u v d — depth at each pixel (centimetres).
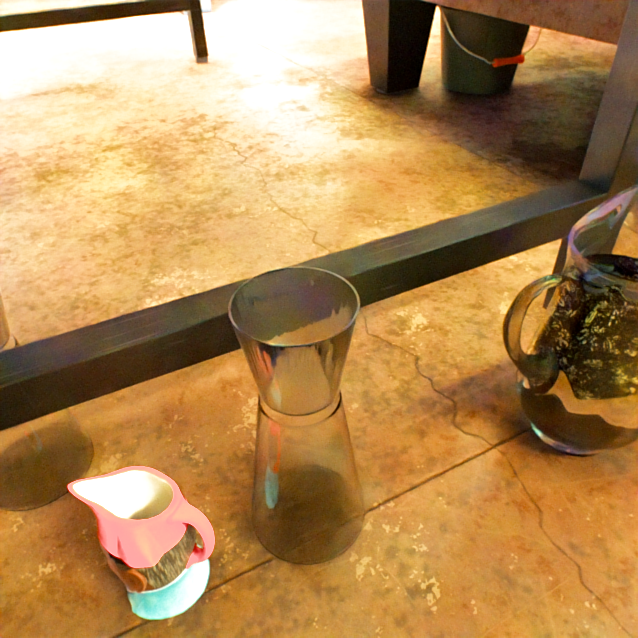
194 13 195.4
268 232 104.4
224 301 50.1
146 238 103.9
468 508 57.5
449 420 66.9
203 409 69.5
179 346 48.2
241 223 107.4
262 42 230.0
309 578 52.2
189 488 60.4
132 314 49.0
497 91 166.2
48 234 106.3
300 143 139.5
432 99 164.2
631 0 55.7
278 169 127.2
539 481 59.8
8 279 94.3
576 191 65.3
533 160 127.0
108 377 46.5
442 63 169.5
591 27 91.5
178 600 49.6
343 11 279.5
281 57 209.2
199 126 151.6
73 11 178.9
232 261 96.7
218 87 180.5
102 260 98.2
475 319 82.0
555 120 147.1
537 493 58.7
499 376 72.5
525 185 116.9
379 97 167.2
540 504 57.6
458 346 77.4
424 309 84.3
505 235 60.3
